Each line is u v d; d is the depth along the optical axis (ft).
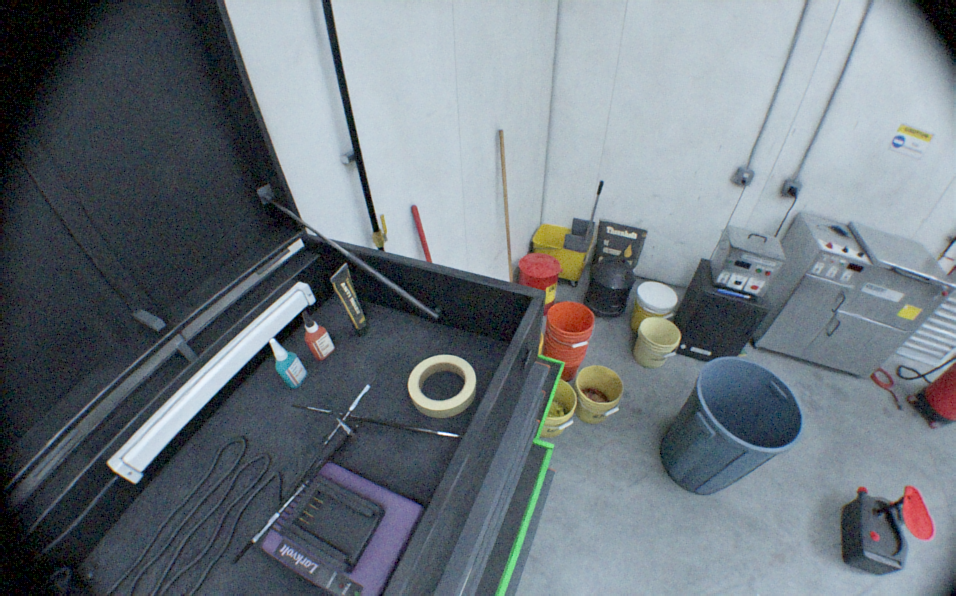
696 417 4.970
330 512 1.291
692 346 8.019
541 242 10.443
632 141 8.075
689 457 5.508
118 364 1.425
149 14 1.200
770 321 7.822
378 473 1.592
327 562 1.194
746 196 7.856
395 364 2.050
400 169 3.635
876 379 7.723
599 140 8.350
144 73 1.285
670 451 6.088
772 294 8.042
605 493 6.095
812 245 6.610
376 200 3.425
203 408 1.713
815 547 5.199
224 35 1.422
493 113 5.362
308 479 1.339
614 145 8.298
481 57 4.469
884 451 6.376
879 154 6.028
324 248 2.222
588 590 5.004
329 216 2.905
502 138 5.716
